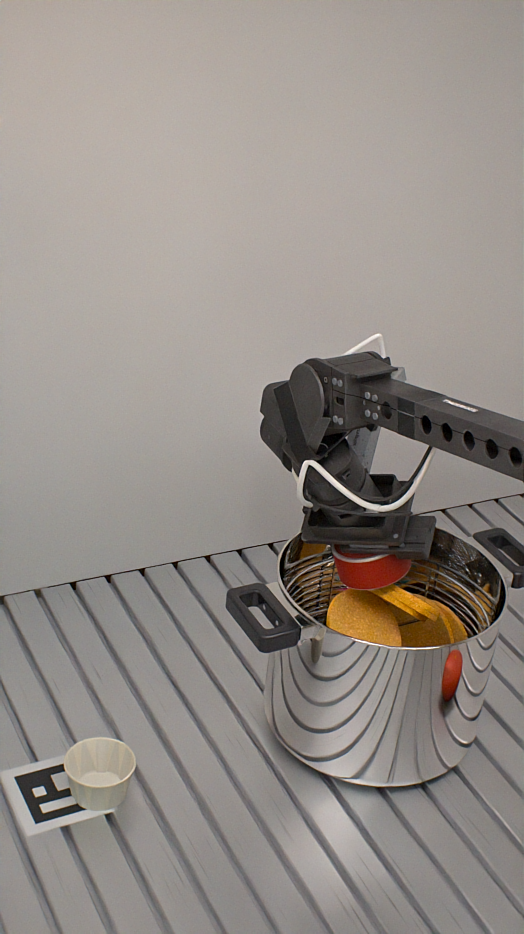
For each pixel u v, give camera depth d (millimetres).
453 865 1286
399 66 1474
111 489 1594
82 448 1545
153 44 1334
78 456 1548
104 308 1463
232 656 1539
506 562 1406
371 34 1438
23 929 1175
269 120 1436
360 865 1275
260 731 1430
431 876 1271
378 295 1625
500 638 1629
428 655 1267
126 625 1573
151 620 1585
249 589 1321
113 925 1192
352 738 1325
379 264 1601
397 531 1238
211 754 1392
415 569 1491
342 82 1452
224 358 1570
